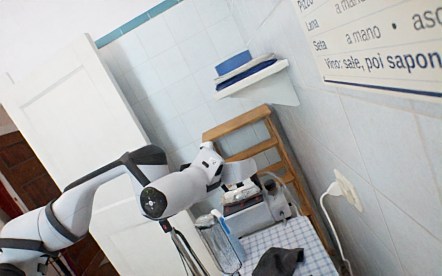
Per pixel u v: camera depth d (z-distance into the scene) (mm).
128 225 1809
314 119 733
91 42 1422
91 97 1525
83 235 623
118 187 1715
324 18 367
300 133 1091
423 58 219
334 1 319
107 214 1818
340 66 390
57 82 1541
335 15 333
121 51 1640
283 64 721
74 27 1611
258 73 730
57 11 1590
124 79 1685
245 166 654
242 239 1137
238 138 1761
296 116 998
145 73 1670
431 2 187
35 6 1587
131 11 1576
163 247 1813
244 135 1754
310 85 616
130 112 1511
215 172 617
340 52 368
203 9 1560
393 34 242
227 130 1600
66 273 3035
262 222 1110
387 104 320
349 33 320
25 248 559
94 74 1464
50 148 1742
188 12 1567
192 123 1745
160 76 1672
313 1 376
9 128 3389
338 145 615
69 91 1545
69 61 1471
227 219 1113
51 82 1547
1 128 3275
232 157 1699
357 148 497
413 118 281
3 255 583
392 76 274
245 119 1612
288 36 606
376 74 303
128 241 1870
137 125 1526
